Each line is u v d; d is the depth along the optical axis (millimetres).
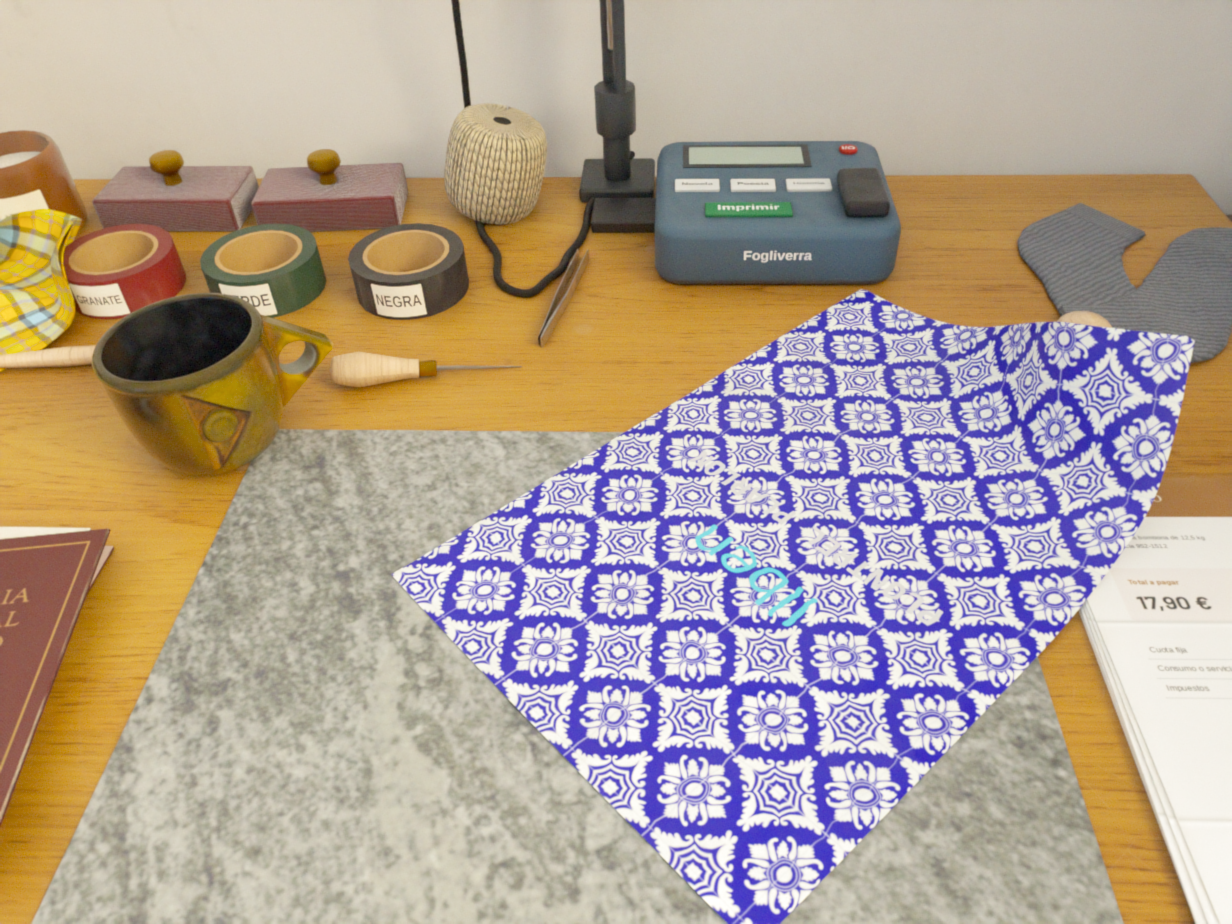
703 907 378
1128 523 494
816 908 376
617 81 735
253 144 857
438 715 444
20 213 729
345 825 406
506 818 407
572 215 780
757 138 833
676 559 507
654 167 815
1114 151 827
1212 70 778
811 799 408
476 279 714
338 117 837
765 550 510
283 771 425
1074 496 518
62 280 669
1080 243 720
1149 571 487
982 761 420
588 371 630
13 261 746
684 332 659
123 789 421
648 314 675
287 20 784
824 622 475
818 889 382
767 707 441
